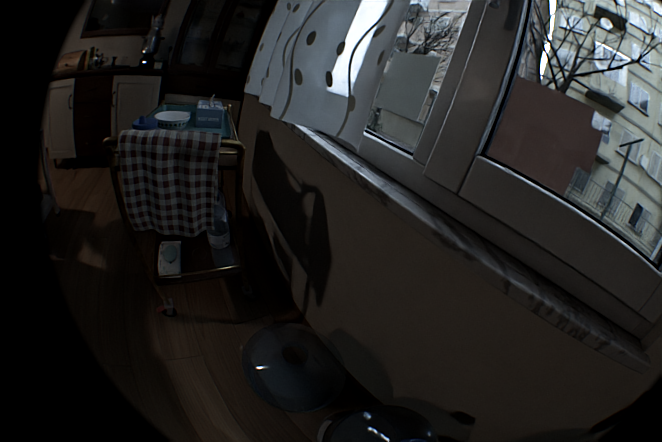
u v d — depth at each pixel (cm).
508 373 18.1
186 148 26.0
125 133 14.3
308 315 63.8
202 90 111.3
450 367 25.8
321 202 51.1
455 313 26.9
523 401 13.4
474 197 27.0
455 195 31.1
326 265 51.0
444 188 32.4
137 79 56.2
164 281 32.1
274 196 76.5
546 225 20.0
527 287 18.2
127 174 16.1
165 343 21.6
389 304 36.3
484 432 14.4
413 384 31.1
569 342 13.0
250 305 63.6
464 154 28.0
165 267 34.9
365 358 42.3
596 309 13.1
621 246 11.7
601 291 13.4
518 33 20.9
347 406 36.9
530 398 12.8
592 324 10.8
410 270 33.1
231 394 22.6
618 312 9.7
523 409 12.3
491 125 27.0
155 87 73.2
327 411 32.5
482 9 25.3
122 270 26.7
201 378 20.7
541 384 12.9
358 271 42.2
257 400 26.0
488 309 23.4
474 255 22.8
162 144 21.6
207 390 17.9
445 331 27.7
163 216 24.8
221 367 30.5
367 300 40.6
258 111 99.0
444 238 25.6
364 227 40.5
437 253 29.8
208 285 59.2
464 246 24.1
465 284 26.3
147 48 57.3
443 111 32.2
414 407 29.9
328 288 51.3
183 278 38.8
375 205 38.4
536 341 16.9
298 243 62.3
